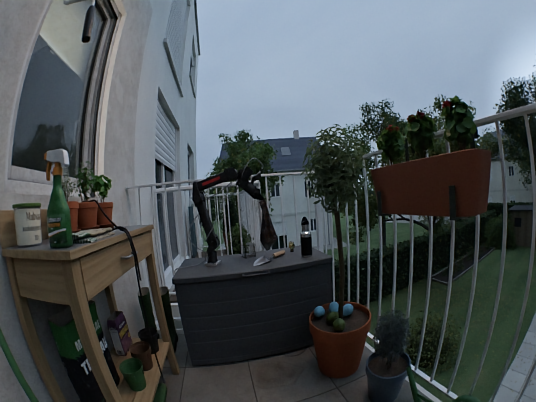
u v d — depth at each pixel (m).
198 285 1.089
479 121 0.462
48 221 0.320
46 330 0.364
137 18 1.241
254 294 1.168
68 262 0.325
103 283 0.466
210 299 1.102
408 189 0.628
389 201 0.727
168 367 1.012
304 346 1.244
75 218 0.550
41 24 0.322
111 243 0.543
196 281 1.074
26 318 0.256
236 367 1.086
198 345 1.069
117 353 0.744
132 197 1.501
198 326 1.076
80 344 0.413
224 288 1.125
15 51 0.200
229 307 1.128
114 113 1.140
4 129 0.239
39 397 0.184
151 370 0.711
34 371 0.221
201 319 1.083
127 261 0.665
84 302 0.350
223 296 1.122
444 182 0.486
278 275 1.209
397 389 0.660
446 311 0.616
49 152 0.330
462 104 0.444
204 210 1.292
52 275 0.312
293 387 0.910
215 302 1.111
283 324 1.208
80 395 0.345
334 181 0.901
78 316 0.323
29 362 0.216
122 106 1.262
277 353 1.196
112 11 0.906
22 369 0.170
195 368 1.044
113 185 1.166
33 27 0.247
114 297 0.915
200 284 1.093
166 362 1.054
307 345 1.249
